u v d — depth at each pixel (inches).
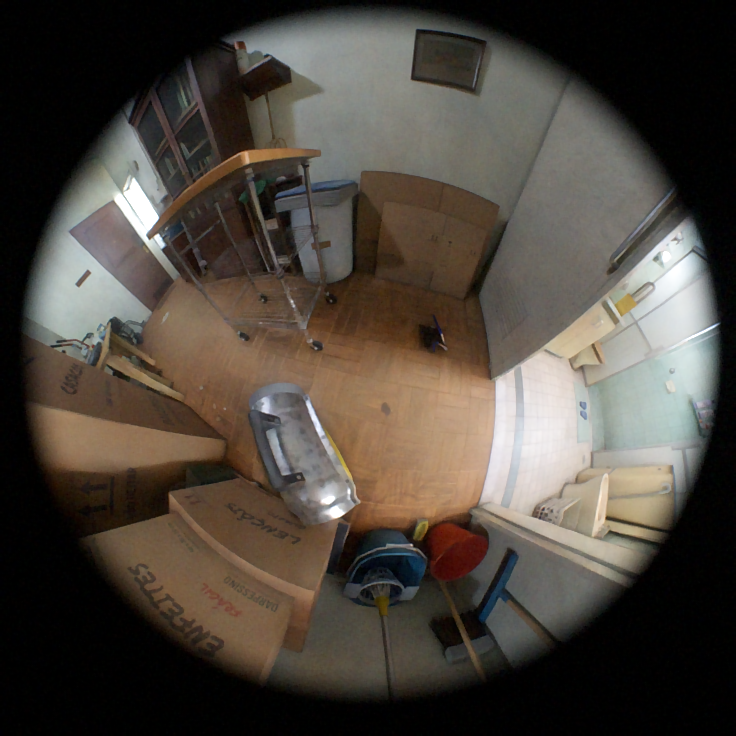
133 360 16.97
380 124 10.91
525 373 34.87
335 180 24.53
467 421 30.06
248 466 23.77
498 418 29.74
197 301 44.94
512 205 19.11
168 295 51.49
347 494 15.30
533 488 19.42
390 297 43.15
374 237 37.99
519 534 6.71
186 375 30.79
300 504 11.83
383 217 32.37
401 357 35.96
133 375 10.79
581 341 23.95
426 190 24.25
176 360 32.52
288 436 16.73
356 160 20.96
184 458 12.23
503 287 31.00
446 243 33.75
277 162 7.00
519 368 35.53
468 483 23.81
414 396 32.46
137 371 12.06
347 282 45.32
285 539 8.95
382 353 36.22
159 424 9.58
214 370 32.52
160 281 45.65
